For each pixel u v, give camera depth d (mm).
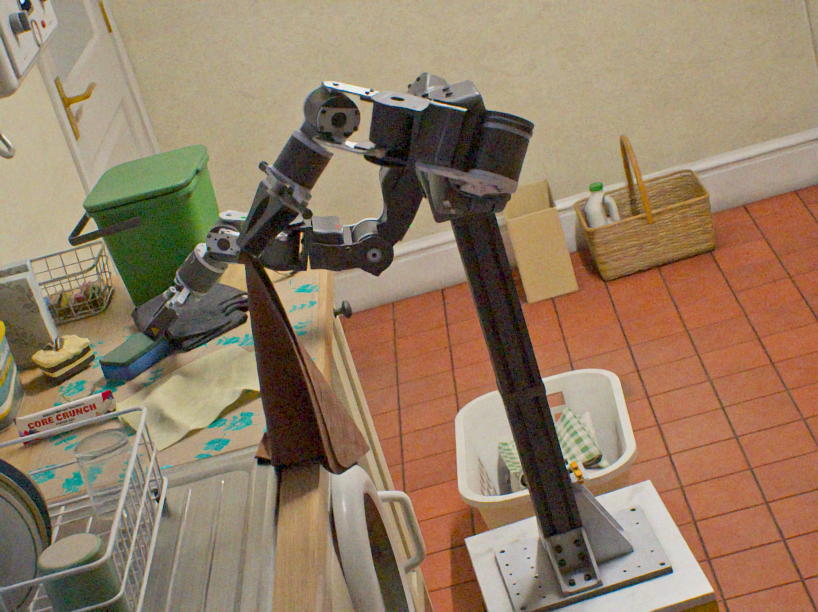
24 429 2522
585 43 4896
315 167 2086
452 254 5102
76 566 1889
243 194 5034
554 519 2588
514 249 4784
